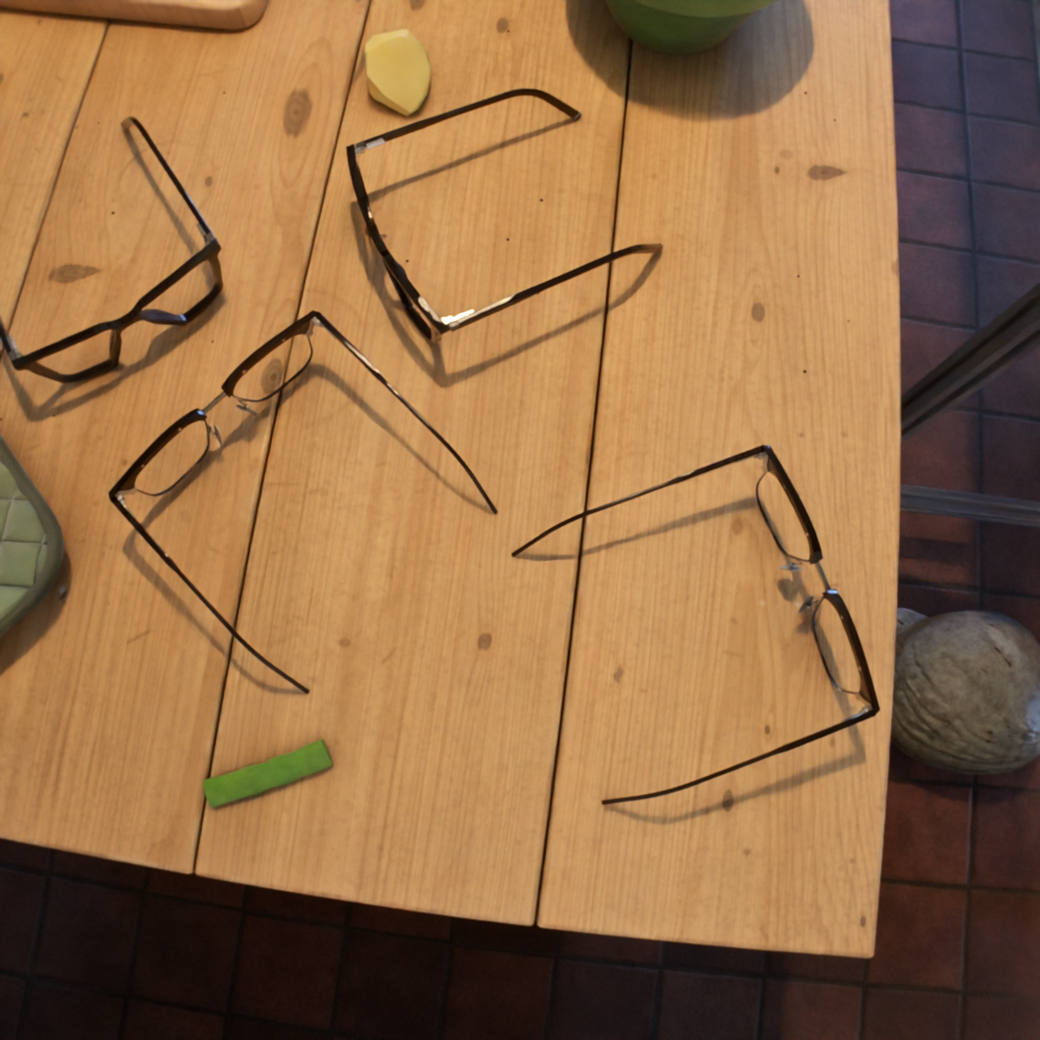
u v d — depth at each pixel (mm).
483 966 1218
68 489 457
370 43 486
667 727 427
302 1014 1202
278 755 420
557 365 472
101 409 467
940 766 1148
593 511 422
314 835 416
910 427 878
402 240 490
